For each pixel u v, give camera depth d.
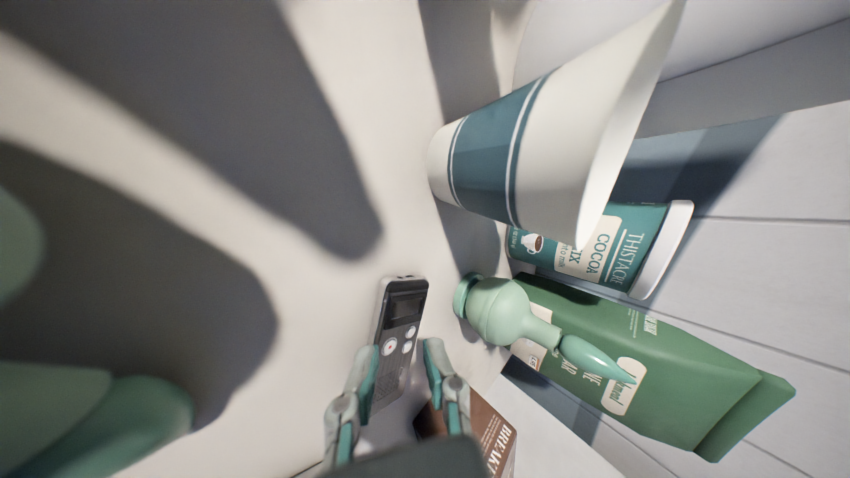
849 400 0.250
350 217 0.103
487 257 0.231
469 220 0.184
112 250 0.063
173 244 0.068
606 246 0.184
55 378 0.053
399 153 0.114
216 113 0.067
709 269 0.261
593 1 0.140
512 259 0.292
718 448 0.218
